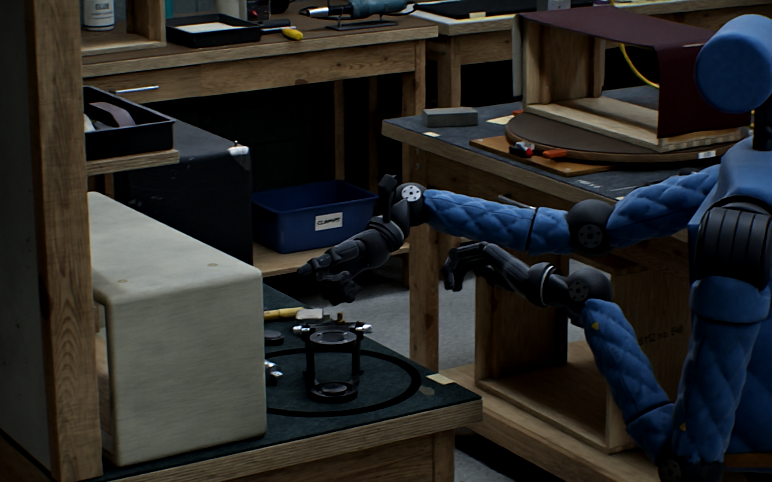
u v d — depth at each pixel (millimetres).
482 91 7290
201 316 2684
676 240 4179
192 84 5884
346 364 3094
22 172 2569
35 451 2699
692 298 2594
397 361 3098
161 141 2633
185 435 2714
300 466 2847
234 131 6778
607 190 4328
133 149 2613
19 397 2721
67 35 2469
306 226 6398
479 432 5014
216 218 3382
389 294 6498
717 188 2781
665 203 3063
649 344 4659
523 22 4864
